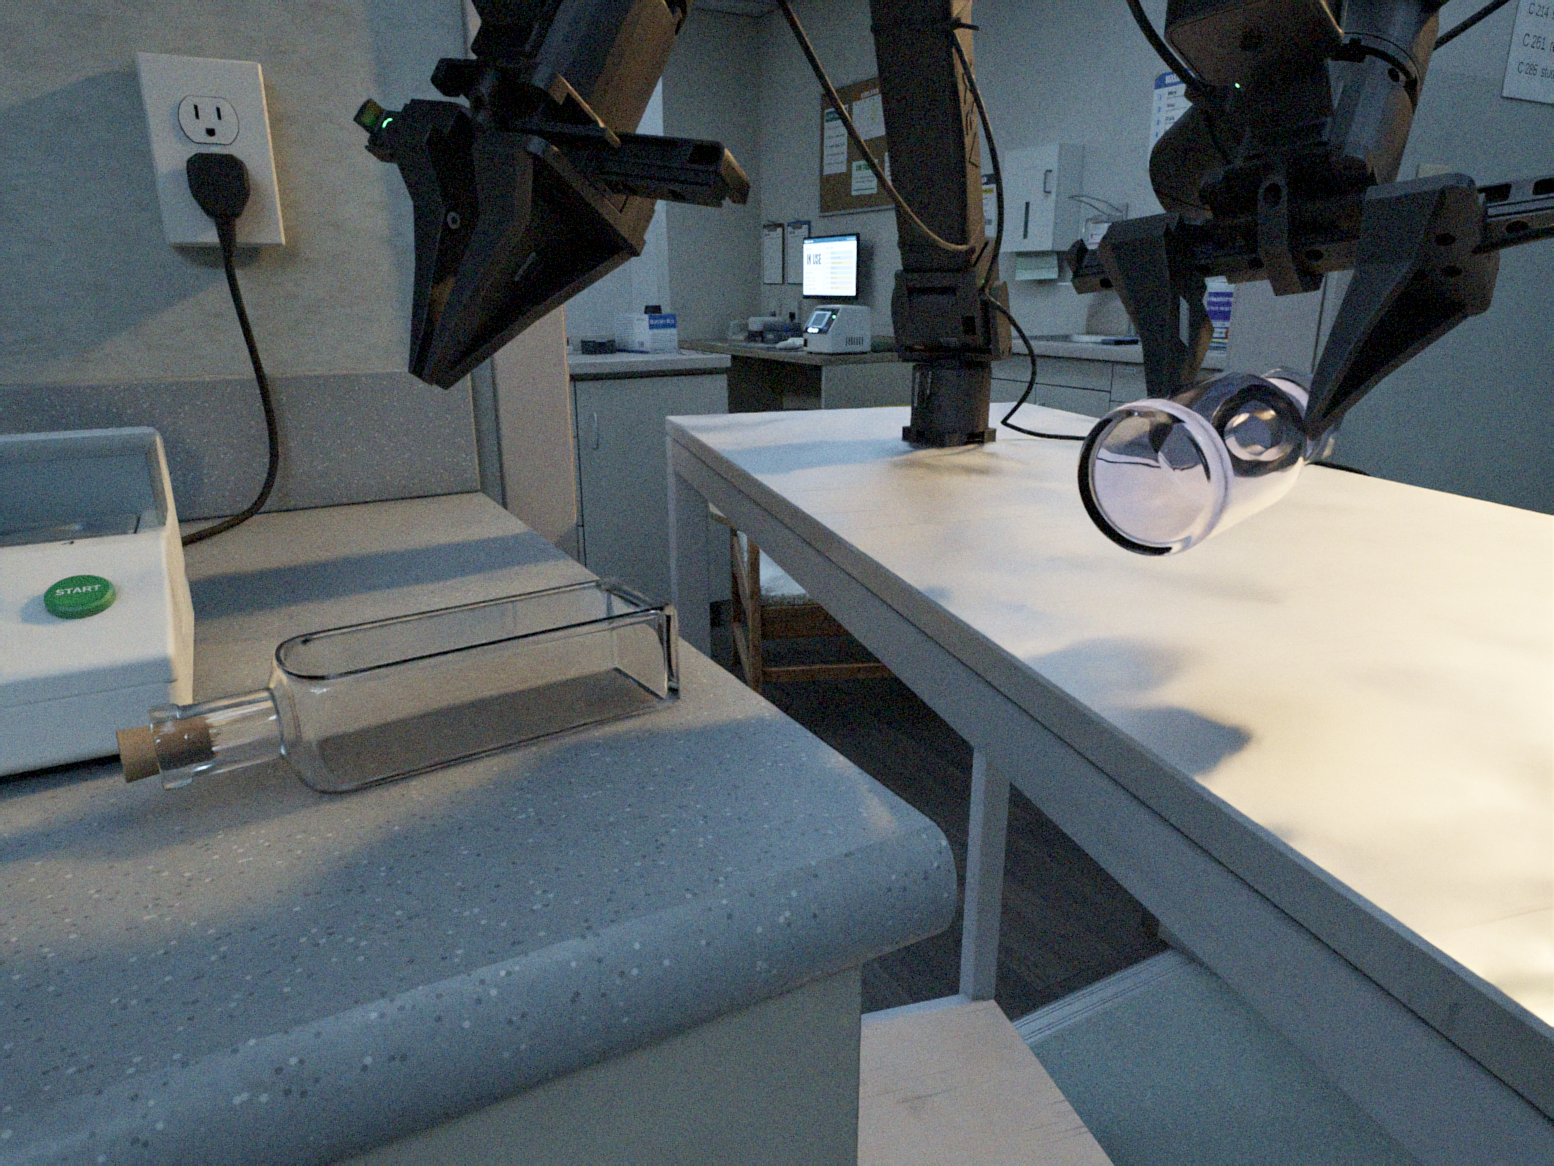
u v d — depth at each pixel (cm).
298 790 32.8
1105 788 28.7
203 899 27.0
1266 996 23.1
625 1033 25.4
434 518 71.0
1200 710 28.9
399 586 55.0
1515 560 44.2
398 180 73.3
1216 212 38.7
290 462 72.7
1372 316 32.2
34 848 29.5
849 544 47.8
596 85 32.5
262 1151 21.4
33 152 62.9
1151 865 26.9
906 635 42.1
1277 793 24.2
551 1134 28.0
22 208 63.4
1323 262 36.3
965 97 62.8
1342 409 33.2
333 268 72.7
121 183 65.5
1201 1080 137.2
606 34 32.4
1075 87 354.1
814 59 45.1
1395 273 32.1
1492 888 20.4
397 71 71.5
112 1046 21.8
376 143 38.1
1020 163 365.8
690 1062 29.8
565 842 29.7
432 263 33.5
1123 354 282.0
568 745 35.9
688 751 35.4
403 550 62.5
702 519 94.6
